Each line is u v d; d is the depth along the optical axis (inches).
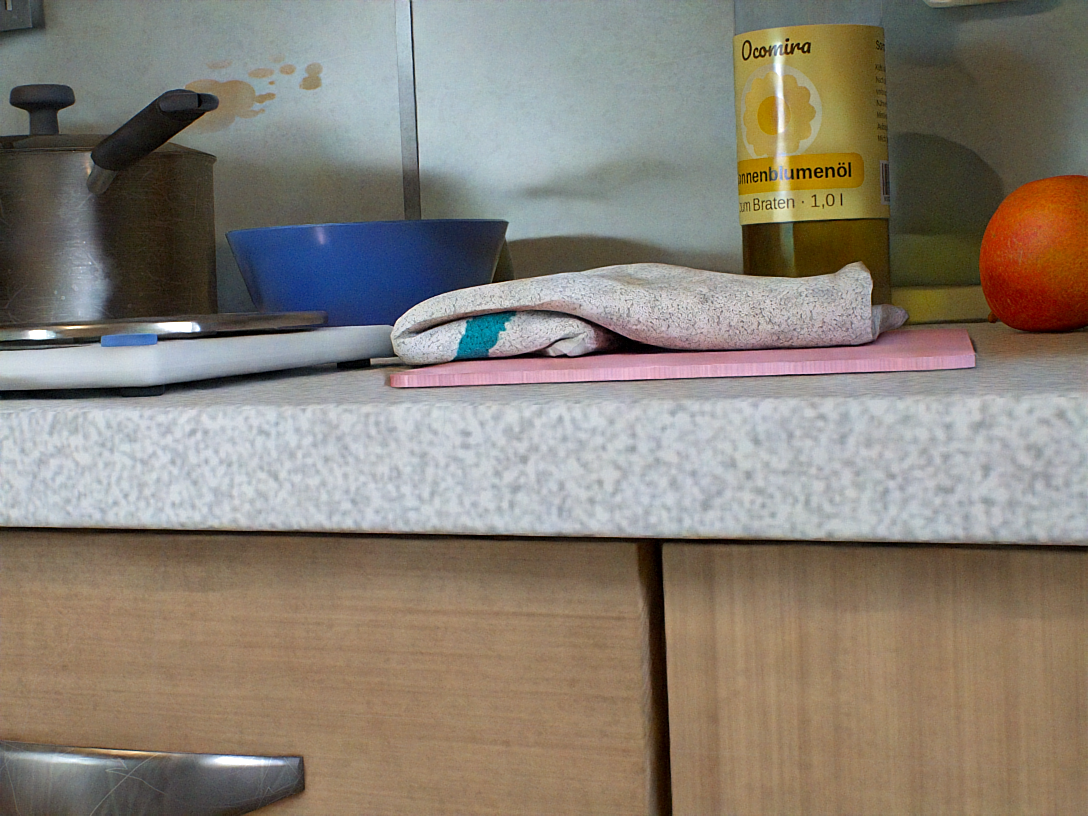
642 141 47.35
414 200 50.06
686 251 47.08
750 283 29.28
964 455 20.21
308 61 51.16
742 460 21.25
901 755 21.63
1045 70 43.16
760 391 22.21
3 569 26.88
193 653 25.62
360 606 24.48
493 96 48.96
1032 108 43.34
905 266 44.83
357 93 50.61
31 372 27.12
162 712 25.91
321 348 31.40
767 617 22.18
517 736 23.67
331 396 25.13
